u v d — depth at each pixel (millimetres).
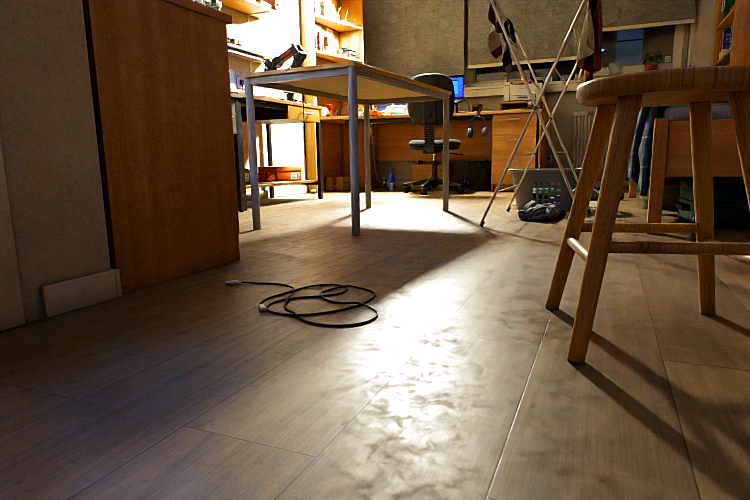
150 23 1373
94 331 1037
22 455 599
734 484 525
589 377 783
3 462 585
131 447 612
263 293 1312
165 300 1261
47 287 1125
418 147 4751
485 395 730
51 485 542
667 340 933
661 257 1684
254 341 964
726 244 798
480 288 1325
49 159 1129
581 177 1029
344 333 1000
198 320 1097
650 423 646
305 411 692
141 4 1344
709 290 1052
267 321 1083
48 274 1140
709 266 1036
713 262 1035
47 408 713
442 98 3114
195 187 1556
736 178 2305
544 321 1052
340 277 1475
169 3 1428
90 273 1234
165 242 1461
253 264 1681
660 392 730
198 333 1014
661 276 1422
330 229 2493
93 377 814
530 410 685
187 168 1522
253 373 819
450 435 626
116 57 1285
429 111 4536
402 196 4579
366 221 2789
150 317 1124
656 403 698
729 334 959
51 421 677
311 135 5157
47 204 1130
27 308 1102
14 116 1057
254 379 796
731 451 583
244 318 1106
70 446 616
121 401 730
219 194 1655
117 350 929
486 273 1495
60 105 1145
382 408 697
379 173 6234
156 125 1410
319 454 591
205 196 1597
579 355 832
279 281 1439
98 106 1251
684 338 942
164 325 1068
